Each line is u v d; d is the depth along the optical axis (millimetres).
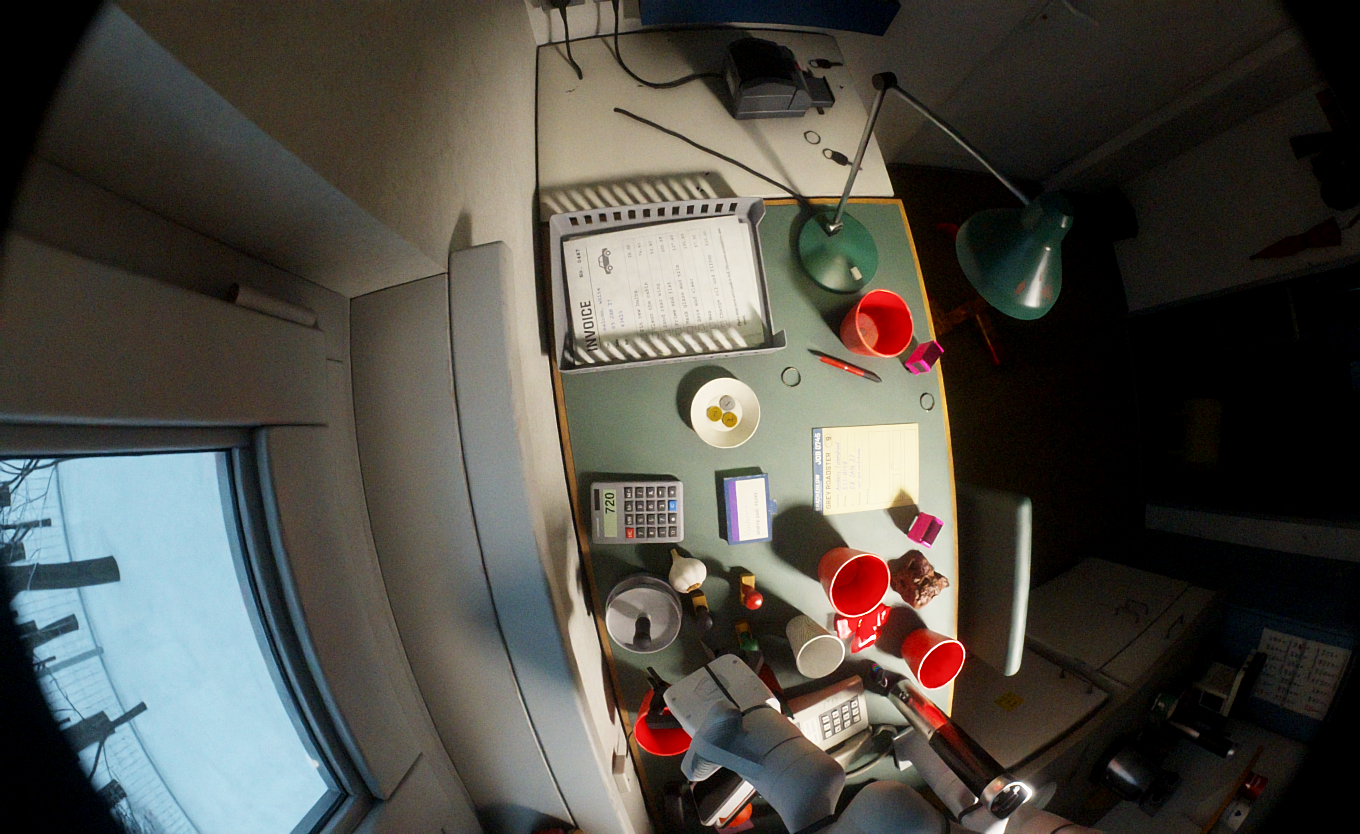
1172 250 1219
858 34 784
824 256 709
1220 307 1674
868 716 698
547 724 313
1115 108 916
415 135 261
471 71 368
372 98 193
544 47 712
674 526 675
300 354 227
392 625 302
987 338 1486
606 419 688
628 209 653
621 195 708
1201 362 1774
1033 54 787
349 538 274
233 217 146
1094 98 903
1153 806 398
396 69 215
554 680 317
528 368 565
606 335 678
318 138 148
